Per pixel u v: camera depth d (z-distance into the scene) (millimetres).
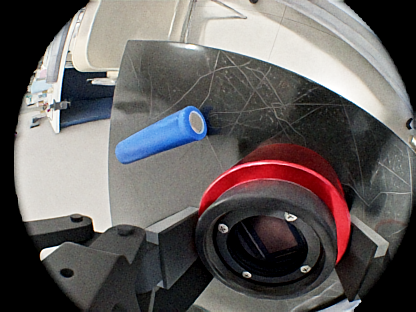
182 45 89
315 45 704
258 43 843
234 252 69
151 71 104
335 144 69
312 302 92
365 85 632
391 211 57
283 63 820
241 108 85
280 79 73
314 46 708
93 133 865
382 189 59
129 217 162
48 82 536
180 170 112
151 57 101
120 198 160
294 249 65
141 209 146
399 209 54
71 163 595
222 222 63
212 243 67
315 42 697
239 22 845
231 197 51
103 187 571
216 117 92
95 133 872
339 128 66
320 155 73
